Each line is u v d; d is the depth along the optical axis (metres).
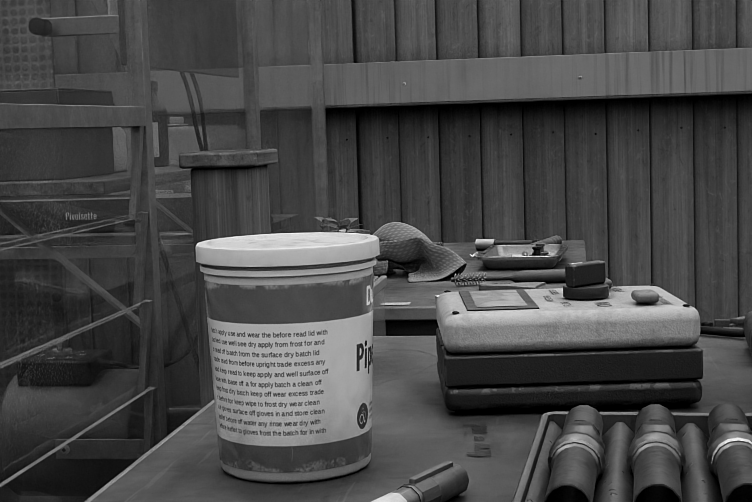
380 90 3.284
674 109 3.260
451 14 3.316
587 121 3.292
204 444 0.839
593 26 3.266
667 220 3.290
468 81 3.252
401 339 1.220
